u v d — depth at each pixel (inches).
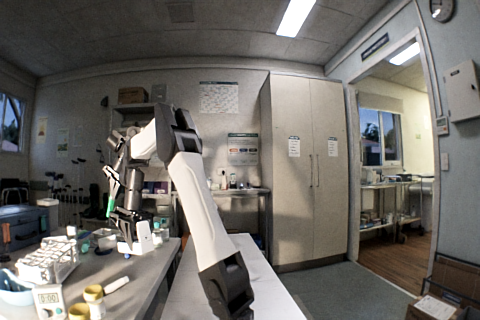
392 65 107.57
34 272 11.59
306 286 75.96
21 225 19.14
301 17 79.92
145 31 85.58
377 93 127.02
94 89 104.38
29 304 9.70
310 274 85.83
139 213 21.94
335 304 60.59
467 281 27.25
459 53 33.01
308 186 91.89
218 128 112.15
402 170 126.86
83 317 9.38
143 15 74.72
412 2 47.48
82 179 98.23
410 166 128.32
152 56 108.43
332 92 96.11
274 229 89.02
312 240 90.88
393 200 124.41
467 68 29.70
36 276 11.64
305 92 94.19
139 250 19.99
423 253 78.57
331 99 95.79
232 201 111.01
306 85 94.47
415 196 120.55
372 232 120.52
